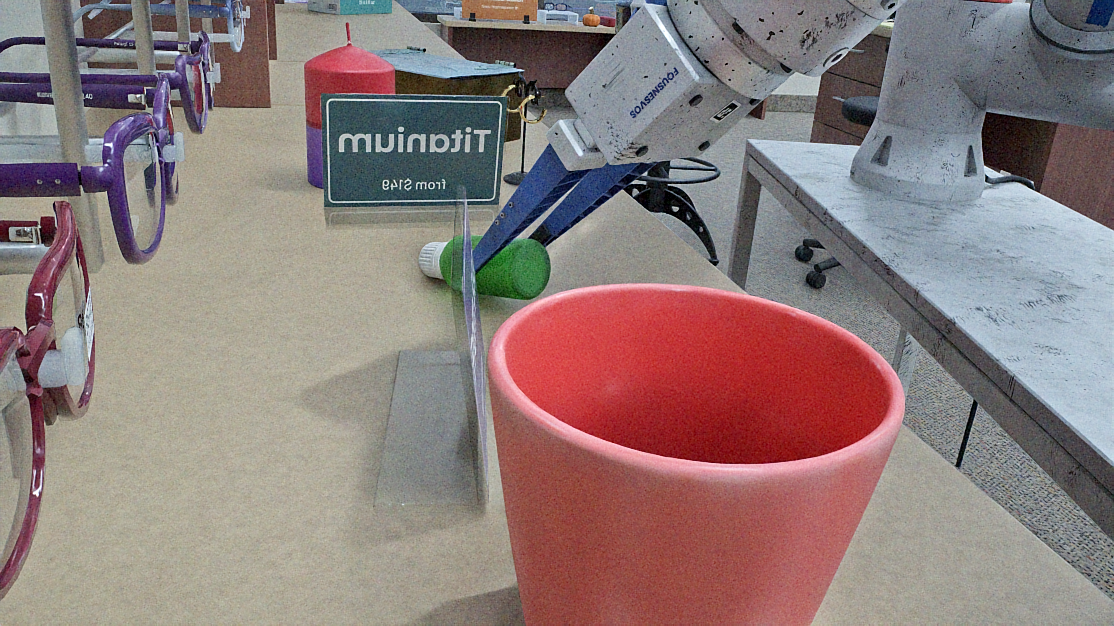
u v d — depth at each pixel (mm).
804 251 3031
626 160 401
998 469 1872
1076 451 511
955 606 298
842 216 902
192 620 268
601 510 198
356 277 536
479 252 476
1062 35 857
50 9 315
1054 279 764
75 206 343
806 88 5889
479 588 290
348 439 368
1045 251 840
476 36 5149
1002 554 326
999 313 679
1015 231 897
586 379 279
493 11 4896
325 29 1734
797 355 270
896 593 302
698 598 205
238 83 970
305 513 320
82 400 214
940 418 2067
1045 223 935
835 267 3019
